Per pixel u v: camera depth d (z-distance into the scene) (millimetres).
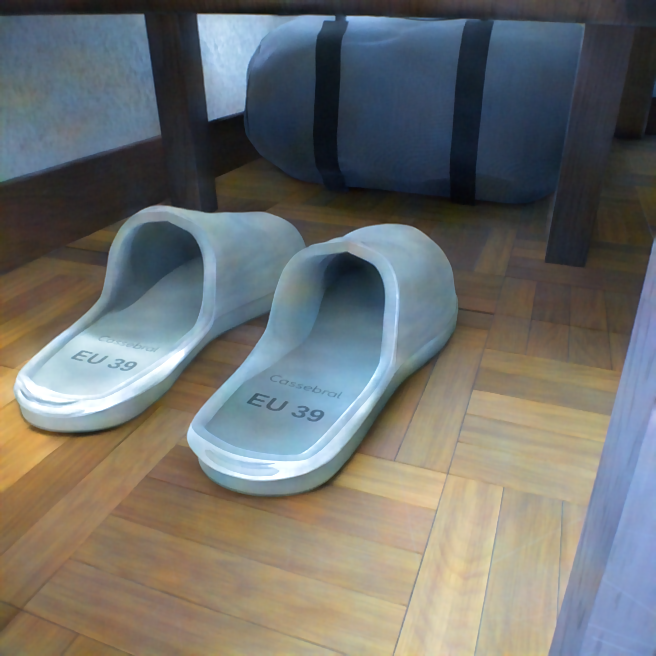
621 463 122
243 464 263
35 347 388
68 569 233
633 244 584
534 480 284
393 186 707
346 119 642
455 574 235
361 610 220
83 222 568
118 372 331
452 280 406
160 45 549
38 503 265
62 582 228
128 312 399
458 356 386
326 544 248
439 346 384
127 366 337
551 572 236
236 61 802
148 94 643
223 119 776
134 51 610
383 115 622
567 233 516
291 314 357
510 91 586
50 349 343
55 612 216
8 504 263
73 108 546
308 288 367
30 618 213
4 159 485
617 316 441
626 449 120
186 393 344
